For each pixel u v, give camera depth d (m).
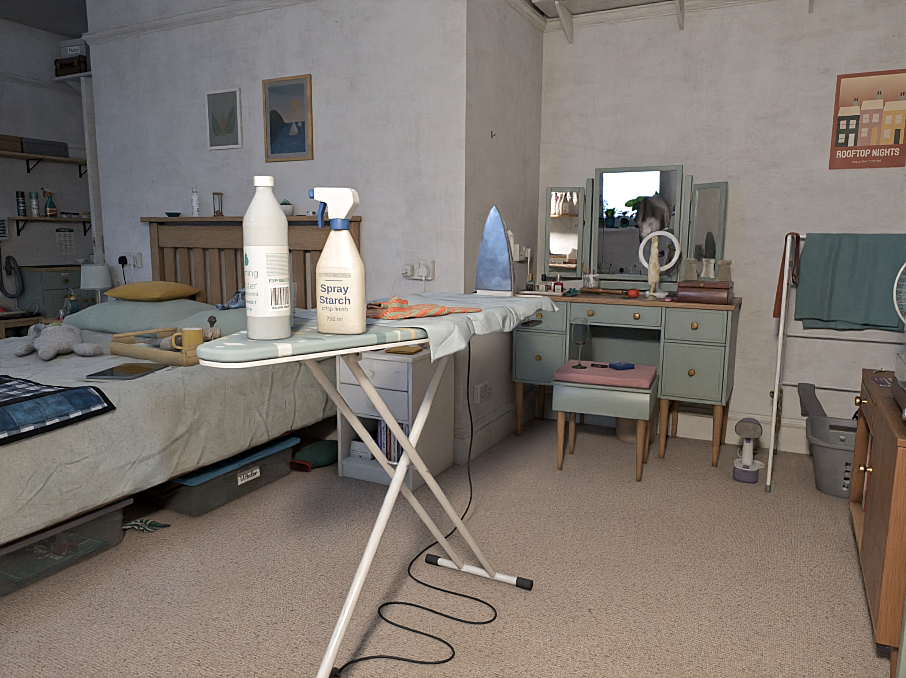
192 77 3.544
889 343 3.051
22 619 1.825
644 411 2.803
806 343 3.208
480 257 2.018
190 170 3.642
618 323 3.168
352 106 3.106
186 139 3.625
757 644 1.735
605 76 3.475
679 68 3.305
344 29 3.070
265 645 1.717
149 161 3.781
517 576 2.073
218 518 2.479
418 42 2.906
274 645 1.717
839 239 3.010
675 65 3.312
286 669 1.623
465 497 2.694
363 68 3.051
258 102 3.360
